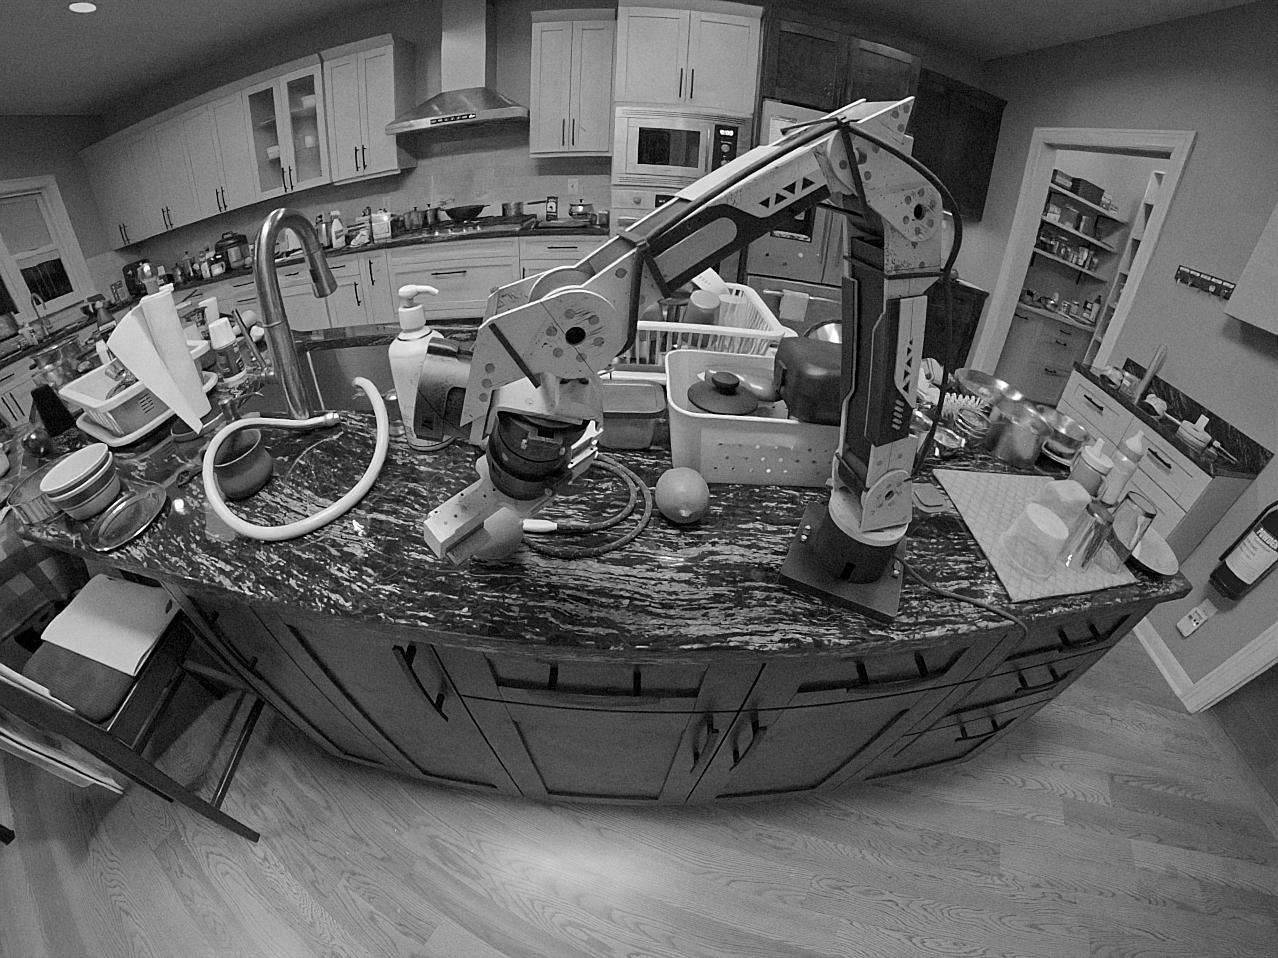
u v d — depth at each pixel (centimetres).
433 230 254.4
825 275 245.9
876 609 44.4
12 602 52.5
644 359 93.2
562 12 182.2
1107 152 135.0
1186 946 42.3
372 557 49.0
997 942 59.6
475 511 35.0
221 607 51.0
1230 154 73.5
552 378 31.4
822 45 165.8
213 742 92.3
